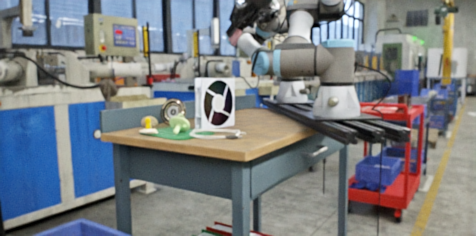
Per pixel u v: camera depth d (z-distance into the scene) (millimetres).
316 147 1143
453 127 7170
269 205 3133
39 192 2616
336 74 982
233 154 756
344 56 975
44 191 2648
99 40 3259
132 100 3274
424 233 2556
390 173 2992
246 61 5227
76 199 2872
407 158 2627
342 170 1412
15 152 2456
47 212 2670
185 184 907
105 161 3085
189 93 4376
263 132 968
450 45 9047
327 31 12485
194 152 813
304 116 1031
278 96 1486
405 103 2989
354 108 987
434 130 6073
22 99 2475
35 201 2592
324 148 1102
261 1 988
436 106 8542
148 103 3147
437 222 2733
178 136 906
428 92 6312
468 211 2916
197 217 2895
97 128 3001
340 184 1423
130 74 3083
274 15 1181
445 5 7703
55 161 2711
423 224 2708
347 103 993
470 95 15464
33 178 2574
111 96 3082
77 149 2860
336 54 976
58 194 2744
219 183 849
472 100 13229
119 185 997
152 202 3239
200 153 804
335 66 981
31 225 2737
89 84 2910
